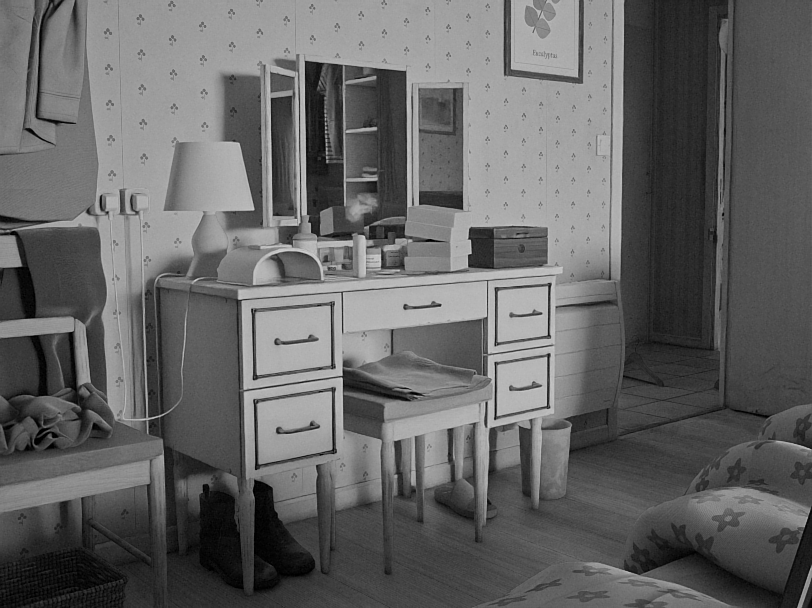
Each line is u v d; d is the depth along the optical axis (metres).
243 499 2.280
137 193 2.437
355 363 2.964
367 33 2.899
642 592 0.787
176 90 2.521
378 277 2.482
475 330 2.741
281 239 2.761
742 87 4.152
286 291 2.251
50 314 2.254
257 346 2.229
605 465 3.435
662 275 6.277
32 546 2.366
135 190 2.428
